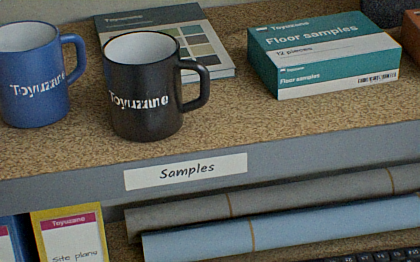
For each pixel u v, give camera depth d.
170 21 0.972
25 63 0.731
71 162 0.723
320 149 0.761
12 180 0.704
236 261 1.130
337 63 0.802
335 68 0.805
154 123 0.731
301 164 0.767
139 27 0.959
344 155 0.773
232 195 1.180
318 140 0.754
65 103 0.789
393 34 0.940
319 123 0.766
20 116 0.767
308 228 1.123
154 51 0.766
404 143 0.780
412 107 0.786
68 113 0.804
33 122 0.771
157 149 0.736
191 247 1.099
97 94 0.837
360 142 0.767
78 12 1.035
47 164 0.721
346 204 1.151
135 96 0.711
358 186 1.200
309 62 0.791
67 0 1.022
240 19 1.000
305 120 0.772
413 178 1.215
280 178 1.282
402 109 0.784
